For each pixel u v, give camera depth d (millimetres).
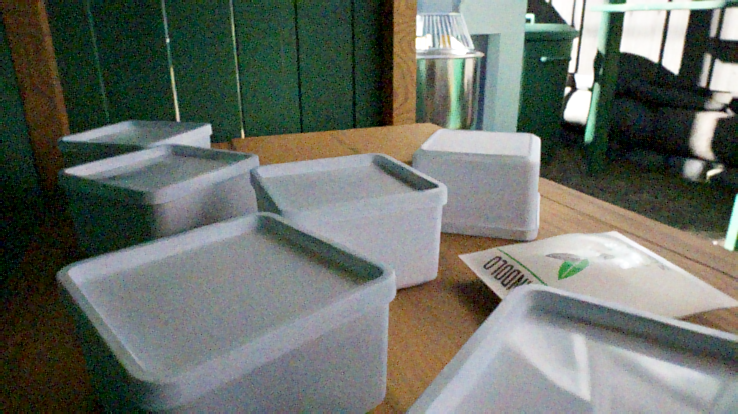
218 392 176
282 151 621
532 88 2261
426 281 363
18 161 621
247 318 206
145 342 192
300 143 662
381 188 368
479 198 442
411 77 876
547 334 194
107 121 758
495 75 1886
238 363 175
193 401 170
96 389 240
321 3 824
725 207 1842
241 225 293
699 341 181
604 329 197
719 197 1926
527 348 186
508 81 1930
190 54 773
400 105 884
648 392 161
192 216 380
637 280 312
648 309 297
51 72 674
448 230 457
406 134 708
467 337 306
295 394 203
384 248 338
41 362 287
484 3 1747
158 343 191
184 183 364
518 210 434
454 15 1657
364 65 884
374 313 223
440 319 325
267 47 813
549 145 2399
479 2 1732
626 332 194
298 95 857
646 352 182
